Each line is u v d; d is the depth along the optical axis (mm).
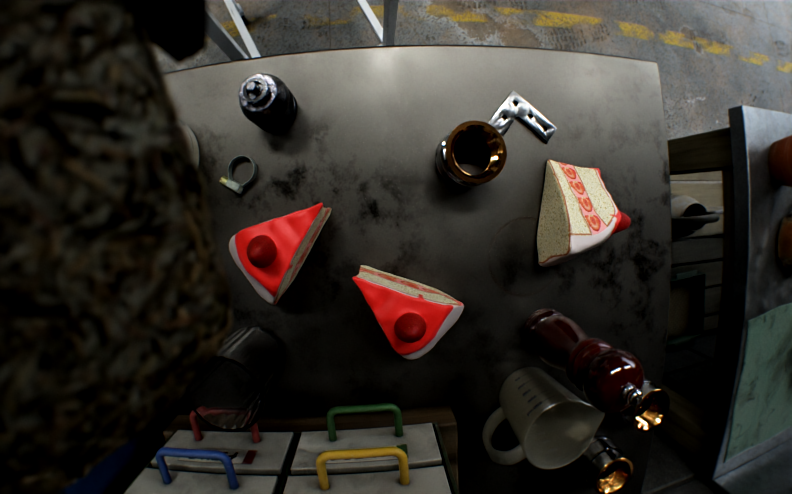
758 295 446
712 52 1290
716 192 1082
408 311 301
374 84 349
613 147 374
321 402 371
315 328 364
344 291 363
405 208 361
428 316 304
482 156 363
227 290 60
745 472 459
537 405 304
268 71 339
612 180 376
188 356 56
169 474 236
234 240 299
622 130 373
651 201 383
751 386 460
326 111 347
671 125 1297
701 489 483
